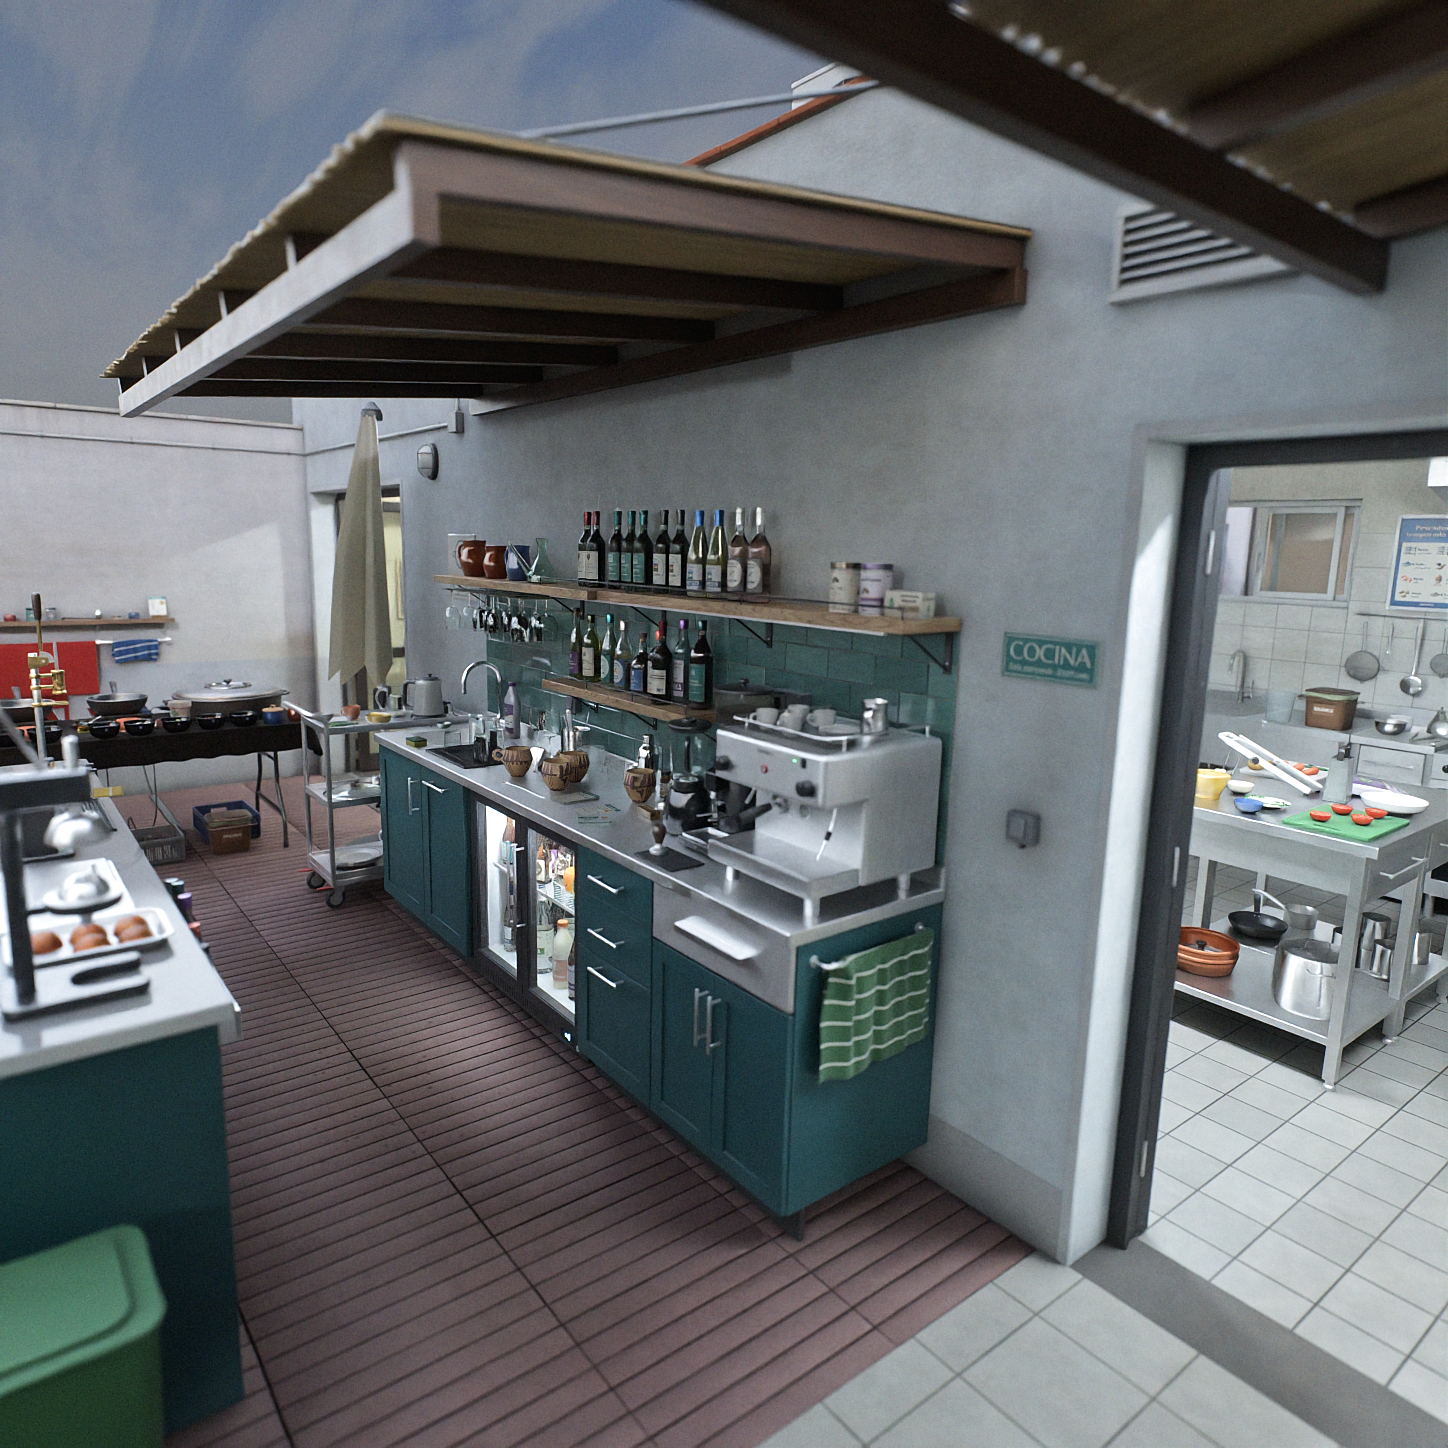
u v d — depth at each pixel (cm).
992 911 266.4
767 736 264.7
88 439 644.0
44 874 260.1
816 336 293.0
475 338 346.2
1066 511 238.2
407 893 465.4
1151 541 228.3
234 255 215.5
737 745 268.8
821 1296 245.6
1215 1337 234.9
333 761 764.0
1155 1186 290.5
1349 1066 362.0
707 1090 279.4
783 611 286.6
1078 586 237.5
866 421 286.7
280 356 313.1
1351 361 187.8
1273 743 567.2
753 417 325.9
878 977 257.8
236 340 239.4
